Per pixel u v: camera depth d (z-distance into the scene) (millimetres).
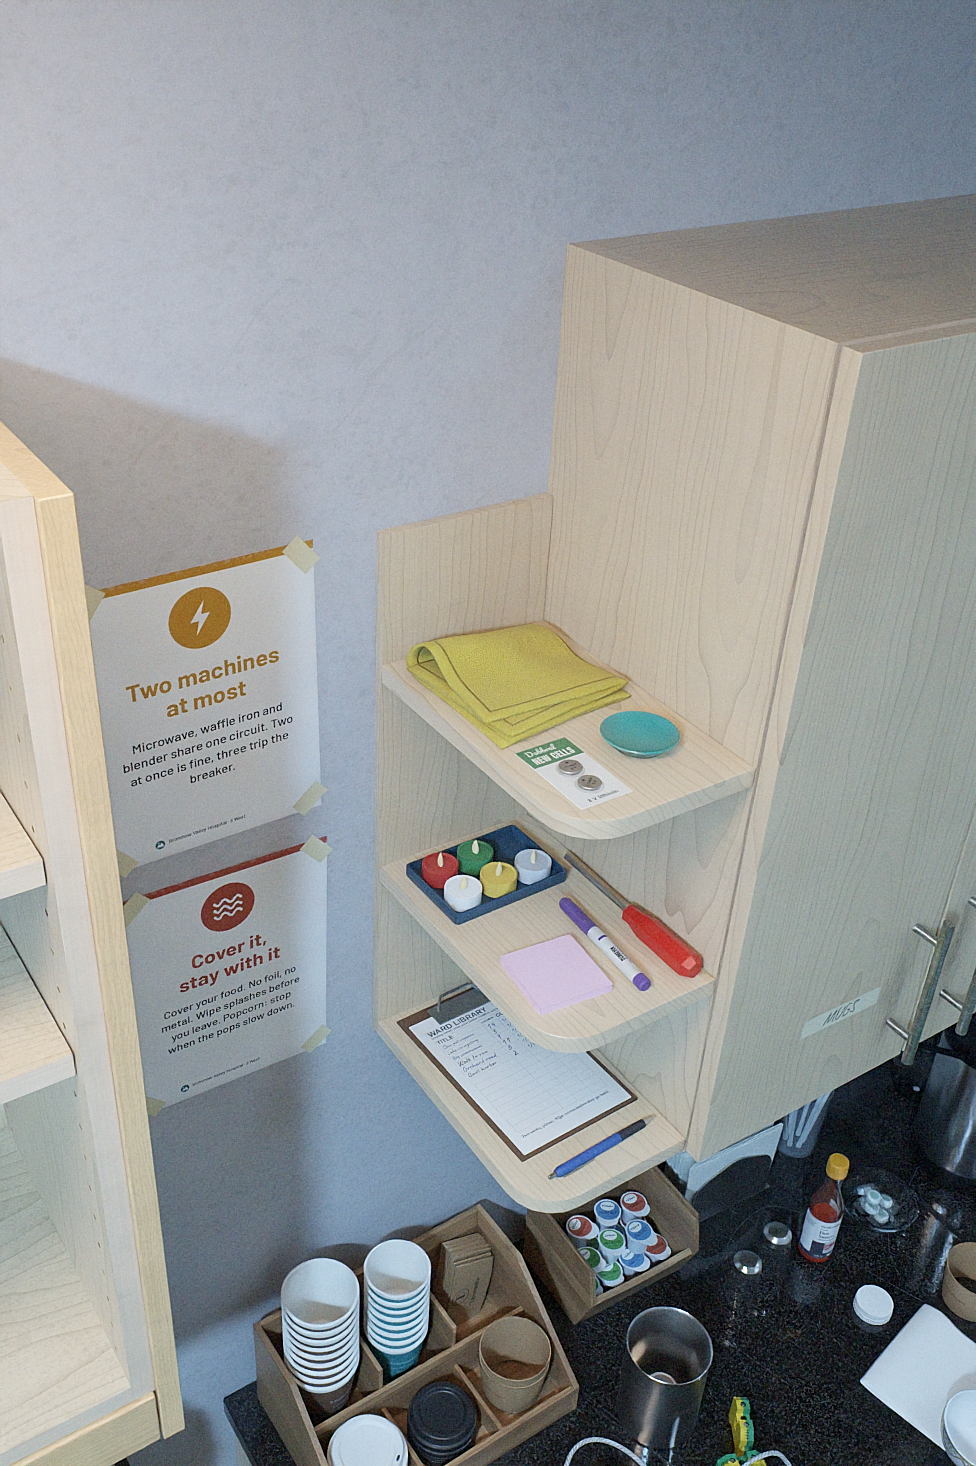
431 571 1249
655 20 1113
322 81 989
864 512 1026
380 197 1057
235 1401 1717
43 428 1000
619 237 1196
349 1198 1669
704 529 1122
